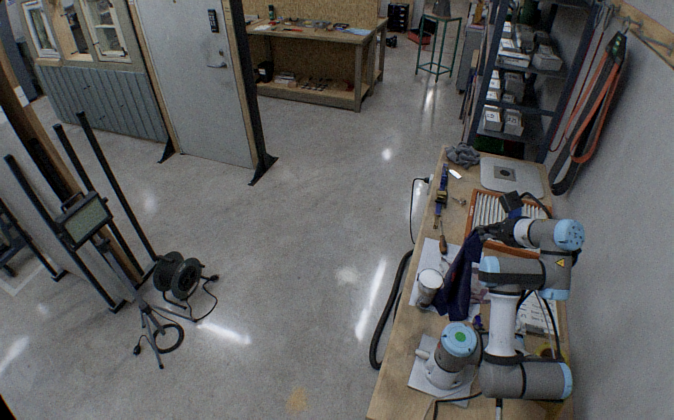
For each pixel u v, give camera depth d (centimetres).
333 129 390.2
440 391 93.8
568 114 160.4
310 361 189.5
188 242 256.9
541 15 272.6
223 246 254.4
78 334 195.2
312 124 398.9
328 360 190.1
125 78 316.6
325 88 439.5
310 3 409.9
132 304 214.1
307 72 471.5
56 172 156.5
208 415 165.4
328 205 290.3
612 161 105.0
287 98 446.4
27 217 182.7
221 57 260.9
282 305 216.9
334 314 212.3
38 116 429.7
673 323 59.3
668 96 77.3
